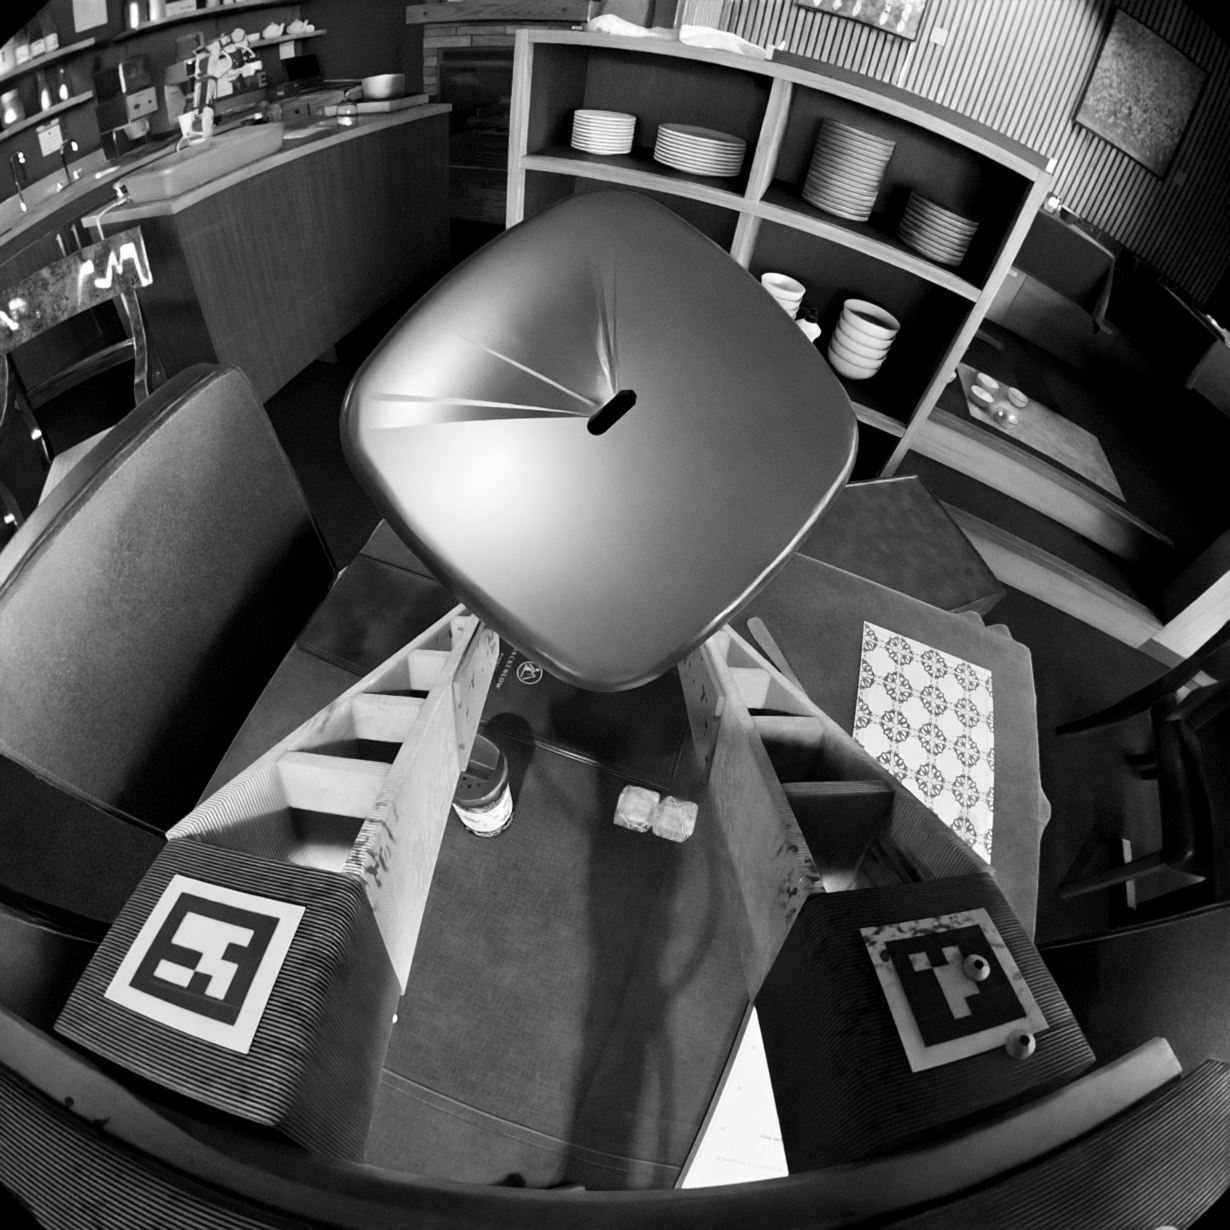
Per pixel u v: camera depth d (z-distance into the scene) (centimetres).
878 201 111.1
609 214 7.3
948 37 158.7
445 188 207.8
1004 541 161.8
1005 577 174.0
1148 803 131.9
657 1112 32.4
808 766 7.2
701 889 43.0
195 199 100.5
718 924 41.4
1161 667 166.8
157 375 110.8
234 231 120.7
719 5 112.9
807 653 57.0
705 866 44.1
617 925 40.7
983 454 169.8
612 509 7.7
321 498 157.7
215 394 46.3
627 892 42.2
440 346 7.2
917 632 60.6
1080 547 169.4
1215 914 30.9
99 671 39.0
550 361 7.4
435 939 38.2
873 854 6.0
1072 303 211.5
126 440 38.6
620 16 93.3
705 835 45.6
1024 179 73.0
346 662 48.7
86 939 37.1
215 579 52.3
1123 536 165.2
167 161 100.7
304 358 179.6
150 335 103.1
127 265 86.6
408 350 7.2
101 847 92.4
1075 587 163.3
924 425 171.5
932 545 117.8
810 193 100.2
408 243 205.2
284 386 187.3
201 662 52.4
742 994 38.3
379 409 7.2
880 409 128.9
